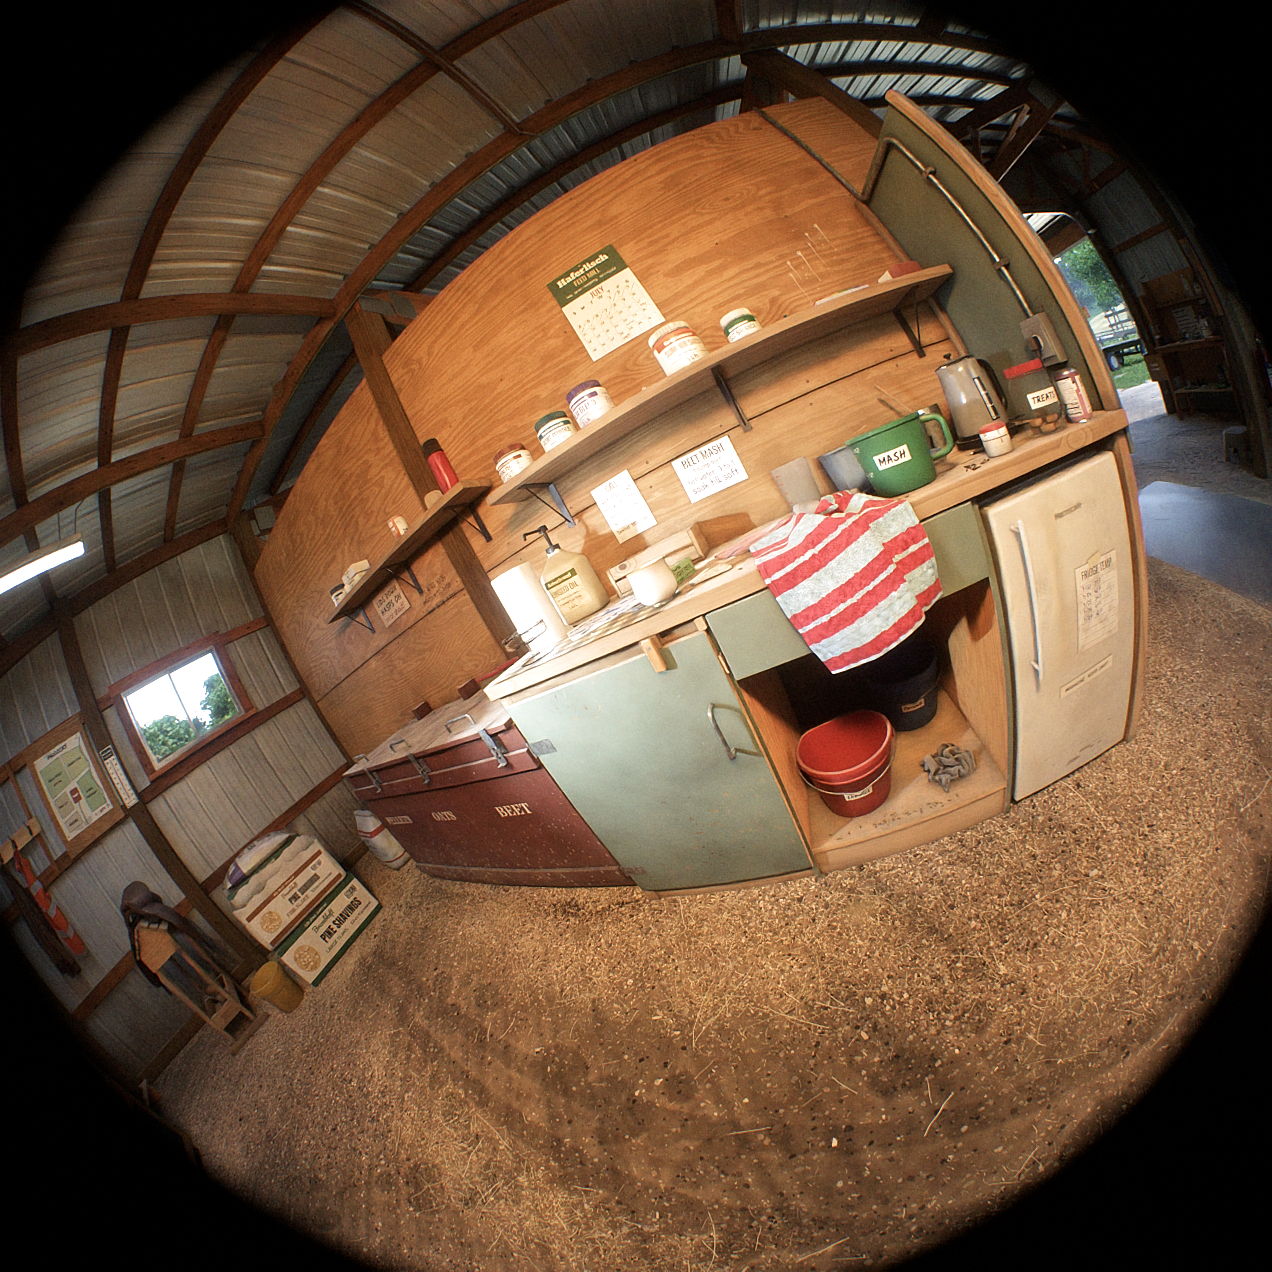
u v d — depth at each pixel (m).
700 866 0.979
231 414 1.418
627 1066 0.570
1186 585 0.495
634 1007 0.753
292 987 0.928
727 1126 0.339
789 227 0.796
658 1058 0.573
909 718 1.027
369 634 1.963
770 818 0.853
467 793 1.259
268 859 1.449
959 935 0.504
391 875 1.974
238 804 1.730
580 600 1.227
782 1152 0.232
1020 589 0.528
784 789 0.836
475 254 1.806
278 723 2.279
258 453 1.783
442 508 1.335
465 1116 0.436
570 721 0.911
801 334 0.858
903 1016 0.416
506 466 1.180
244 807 1.763
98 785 0.746
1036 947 0.336
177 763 1.379
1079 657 0.505
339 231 0.874
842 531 0.597
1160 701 0.440
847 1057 0.395
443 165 0.831
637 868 1.052
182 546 1.777
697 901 1.053
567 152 1.113
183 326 0.617
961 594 0.718
